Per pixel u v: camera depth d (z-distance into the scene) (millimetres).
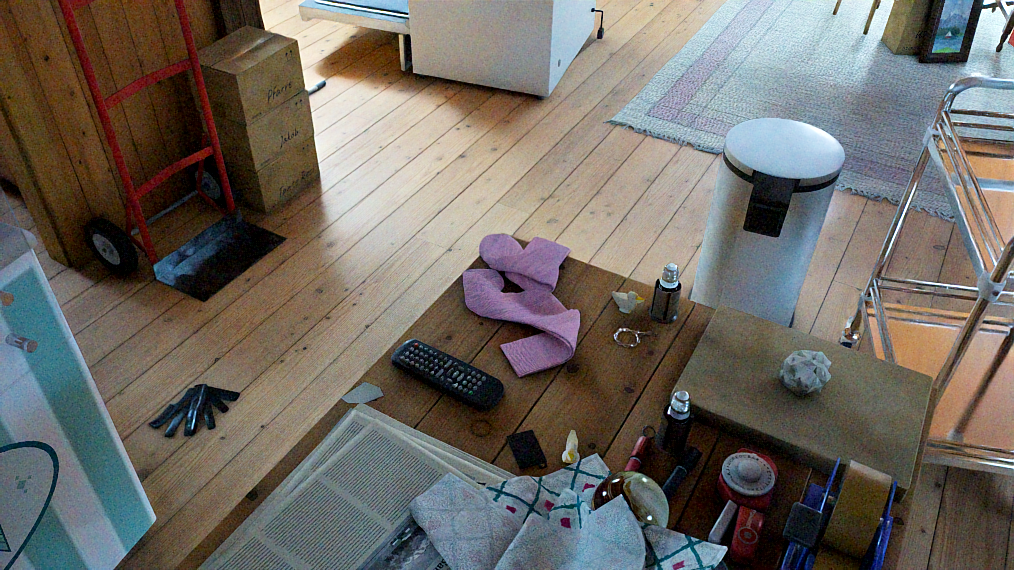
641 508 1011
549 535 1064
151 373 2342
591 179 3124
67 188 2549
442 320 1413
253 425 2204
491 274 1491
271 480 1161
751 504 1105
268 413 2236
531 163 3204
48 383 1486
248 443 2160
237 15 2868
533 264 1460
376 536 1062
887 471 1143
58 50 2392
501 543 1049
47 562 1606
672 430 1168
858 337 2335
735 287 2329
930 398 1292
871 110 3536
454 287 1479
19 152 2406
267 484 1155
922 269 2736
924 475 2109
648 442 1195
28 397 1453
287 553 1043
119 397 2273
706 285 2416
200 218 2905
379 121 3436
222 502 2021
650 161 3224
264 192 2870
